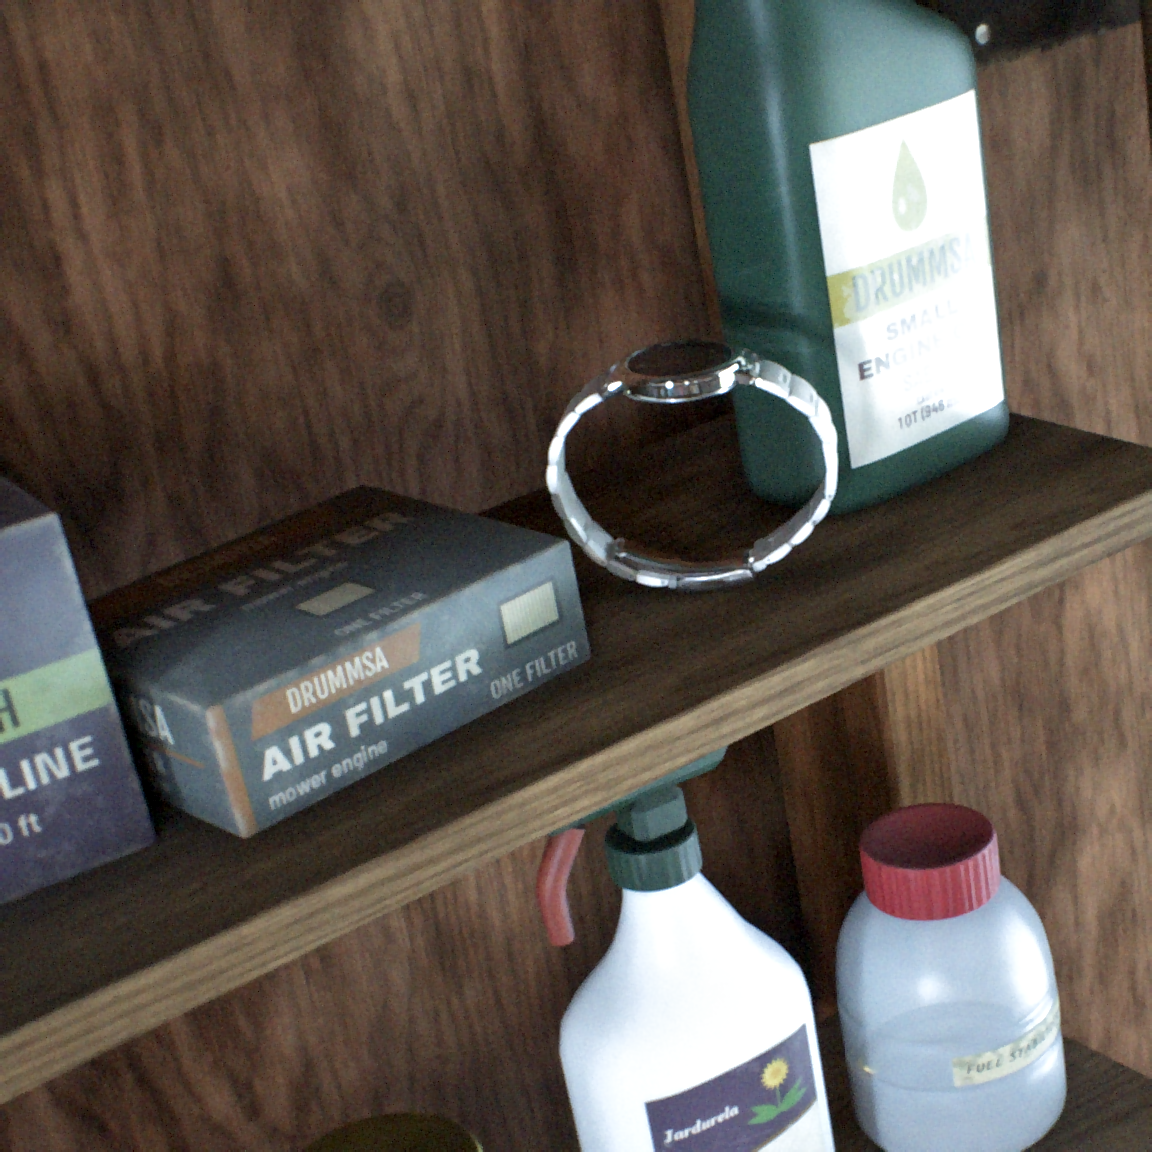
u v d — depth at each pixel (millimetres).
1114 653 1298
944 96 800
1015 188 1144
